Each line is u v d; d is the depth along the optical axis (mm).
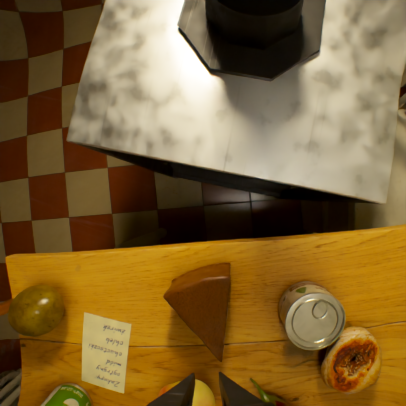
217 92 366
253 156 364
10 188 1193
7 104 1186
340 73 351
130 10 373
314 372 360
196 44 358
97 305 383
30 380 398
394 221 621
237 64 354
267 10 278
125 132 378
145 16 371
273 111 361
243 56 353
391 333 350
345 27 348
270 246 361
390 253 348
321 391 360
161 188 1133
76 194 1164
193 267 370
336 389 324
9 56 1179
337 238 354
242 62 353
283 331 363
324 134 356
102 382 387
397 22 343
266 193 966
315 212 1085
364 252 351
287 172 361
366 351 321
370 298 352
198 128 369
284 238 364
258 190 968
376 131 350
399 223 620
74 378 391
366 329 337
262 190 967
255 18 286
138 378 382
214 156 369
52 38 1158
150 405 132
